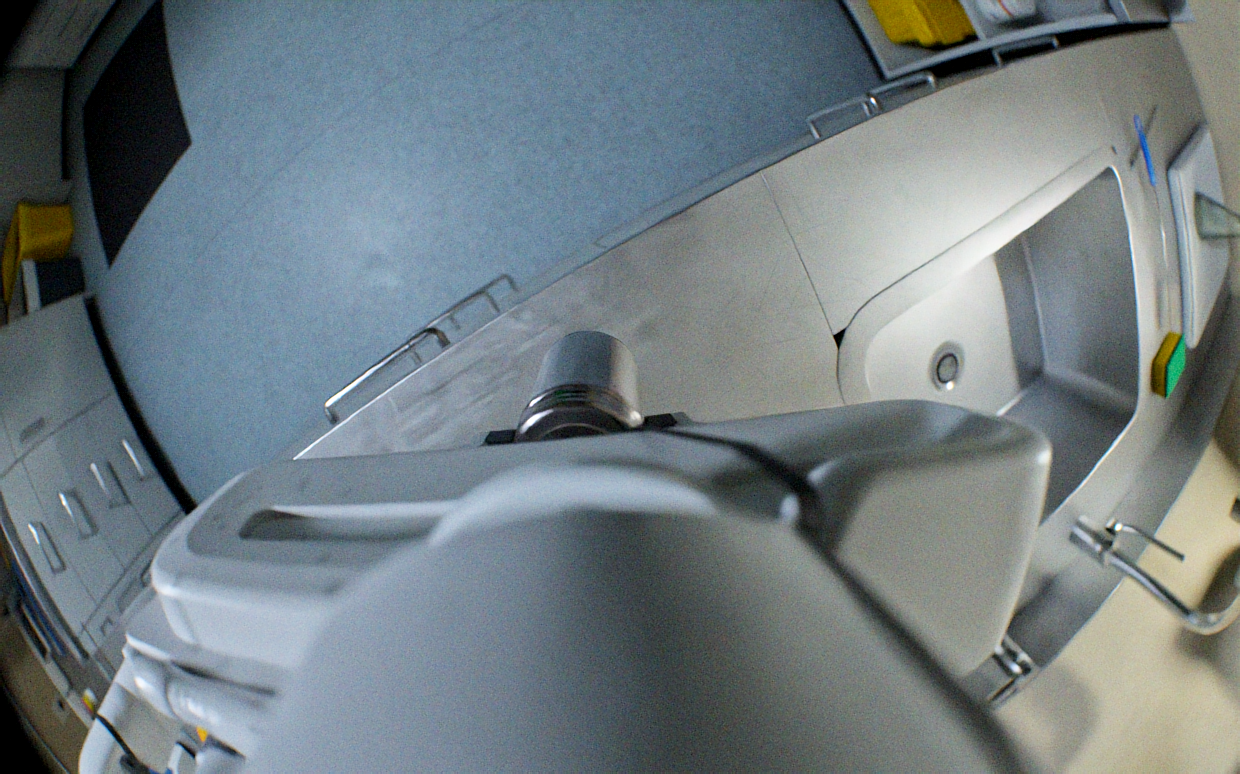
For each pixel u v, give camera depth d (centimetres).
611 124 107.1
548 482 6.3
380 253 106.6
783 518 7.1
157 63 68.5
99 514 65.0
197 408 106.3
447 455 11.5
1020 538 6.9
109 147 71.0
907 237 31.1
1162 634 28.0
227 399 107.9
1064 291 51.9
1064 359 57.5
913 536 6.4
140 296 92.2
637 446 11.4
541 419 14.5
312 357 110.2
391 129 98.4
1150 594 30.4
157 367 99.7
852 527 6.2
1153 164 33.7
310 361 110.3
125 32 54.4
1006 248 55.5
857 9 94.5
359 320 110.1
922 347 57.2
